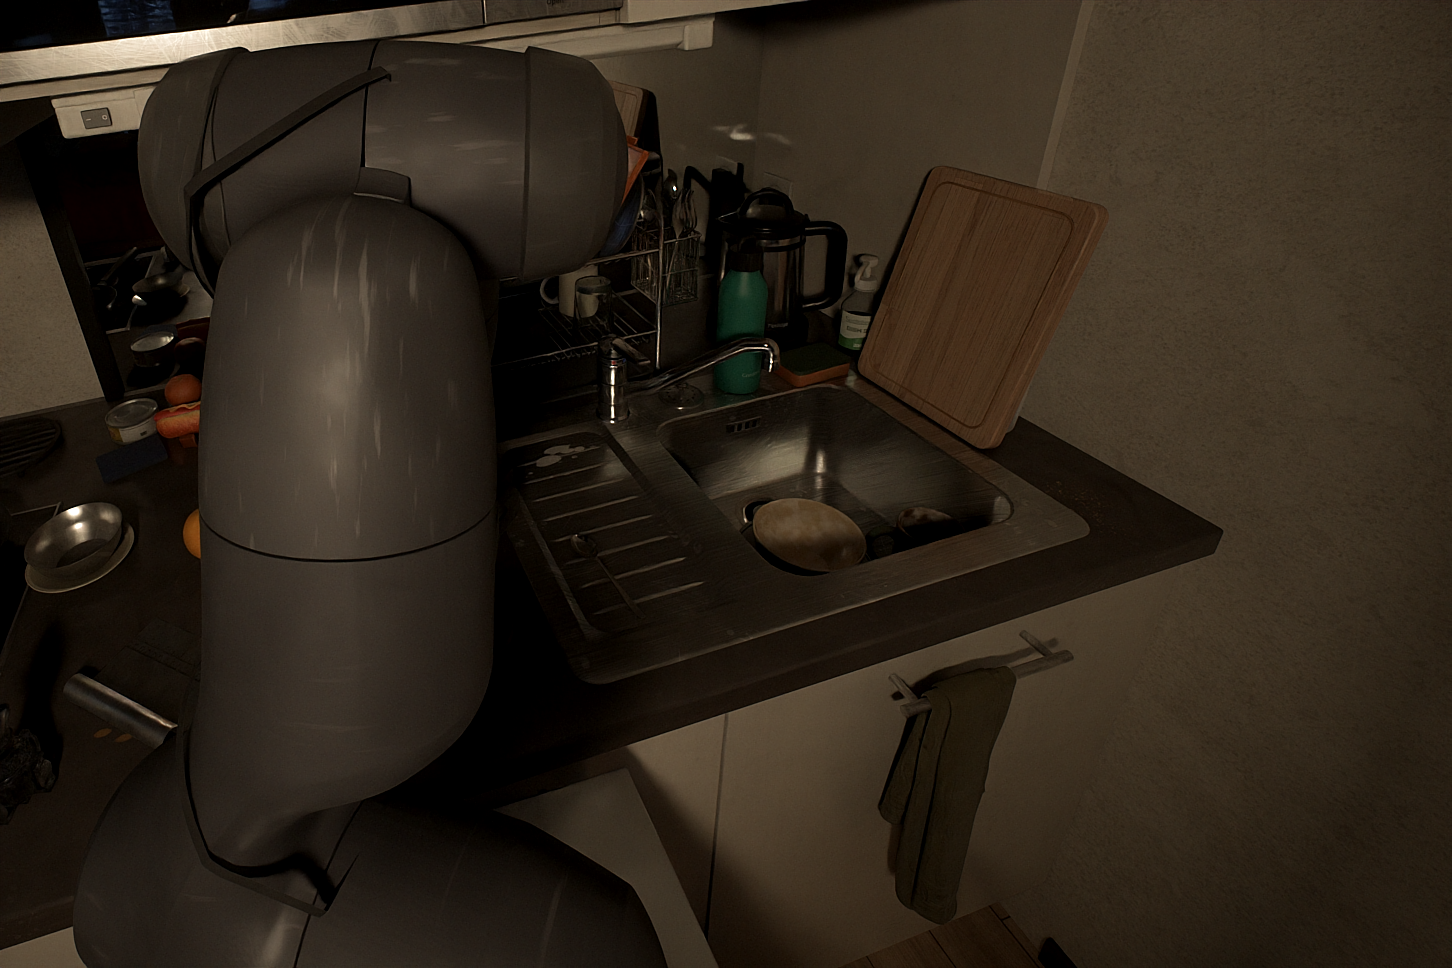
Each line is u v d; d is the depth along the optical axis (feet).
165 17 1.957
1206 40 2.491
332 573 0.714
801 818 2.895
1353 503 2.345
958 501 3.198
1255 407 2.548
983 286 3.225
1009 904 4.050
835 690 2.601
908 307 3.584
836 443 3.871
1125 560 2.629
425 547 0.745
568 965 0.799
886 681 2.660
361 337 0.703
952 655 2.702
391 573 0.725
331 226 0.737
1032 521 2.827
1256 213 2.447
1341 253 2.264
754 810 2.783
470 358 0.778
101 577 3.062
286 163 0.913
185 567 3.066
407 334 0.719
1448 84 1.996
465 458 0.767
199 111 0.942
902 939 3.604
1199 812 2.981
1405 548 2.248
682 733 2.473
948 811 2.659
